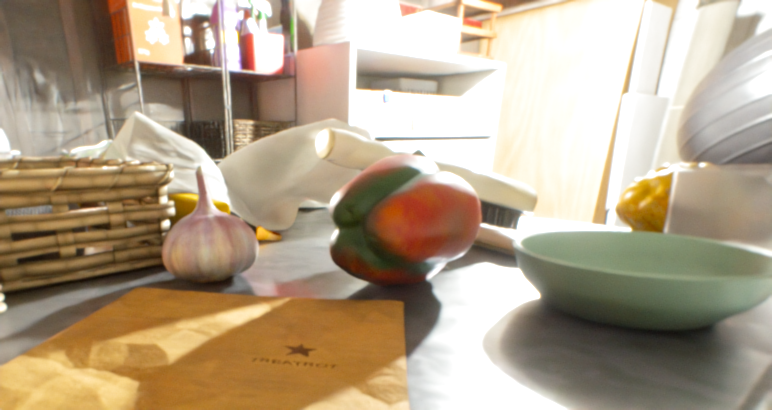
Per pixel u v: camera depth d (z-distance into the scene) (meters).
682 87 2.316
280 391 0.165
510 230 0.456
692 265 0.260
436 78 2.511
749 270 0.233
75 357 0.192
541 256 0.227
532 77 2.815
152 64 1.595
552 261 0.220
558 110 2.750
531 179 2.947
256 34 1.724
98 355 0.194
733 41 2.523
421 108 1.992
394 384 0.169
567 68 2.672
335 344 0.204
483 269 0.323
